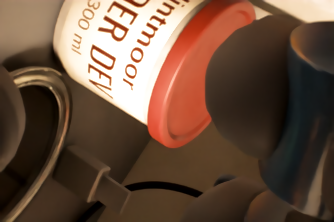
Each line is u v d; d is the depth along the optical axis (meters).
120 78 0.342
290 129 0.094
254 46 0.097
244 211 0.112
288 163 0.096
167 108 0.330
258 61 0.096
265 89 0.095
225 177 0.126
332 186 0.088
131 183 0.534
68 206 0.475
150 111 0.334
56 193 0.450
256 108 0.095
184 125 0.365
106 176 0.421
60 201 0.461
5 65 0.339
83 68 0.356
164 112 0.330
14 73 0.326
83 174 0.422
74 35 0.350
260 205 0.113
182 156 0.529
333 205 0.089
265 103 0.095
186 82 0.338
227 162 0.518
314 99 0.090
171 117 0.345
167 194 0.524
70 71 0.367
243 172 0.513
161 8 0.335
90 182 0.420
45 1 0.340
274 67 0.095
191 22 0.324
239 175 0.513
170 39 0.328
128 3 0.339
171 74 0.321
